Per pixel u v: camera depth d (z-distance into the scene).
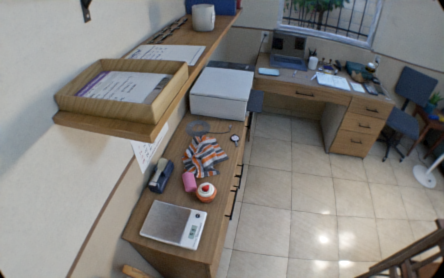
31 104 0.322
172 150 1.028
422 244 0.703
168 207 0.780
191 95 1.145
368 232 1.439
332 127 2.008
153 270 1.064
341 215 1.584
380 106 1.577
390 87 1.961
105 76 0.472
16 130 0.296
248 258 1.373
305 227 1.532
